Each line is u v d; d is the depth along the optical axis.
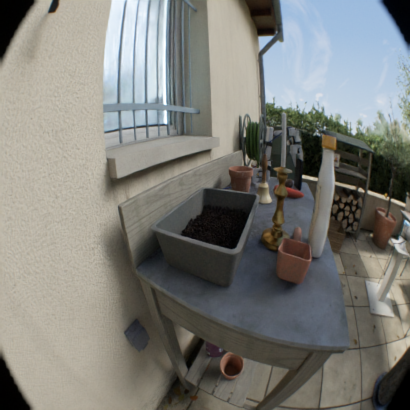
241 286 0.290
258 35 1.916
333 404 0.309
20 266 0.110
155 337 0.529
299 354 0.200
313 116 2.179
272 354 0.232
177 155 0.499
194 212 0.470
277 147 1.873
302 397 0.469
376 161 1.648
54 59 0.117
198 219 0.468
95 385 0.237
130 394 0.368
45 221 0.179
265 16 1.367
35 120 0.124
